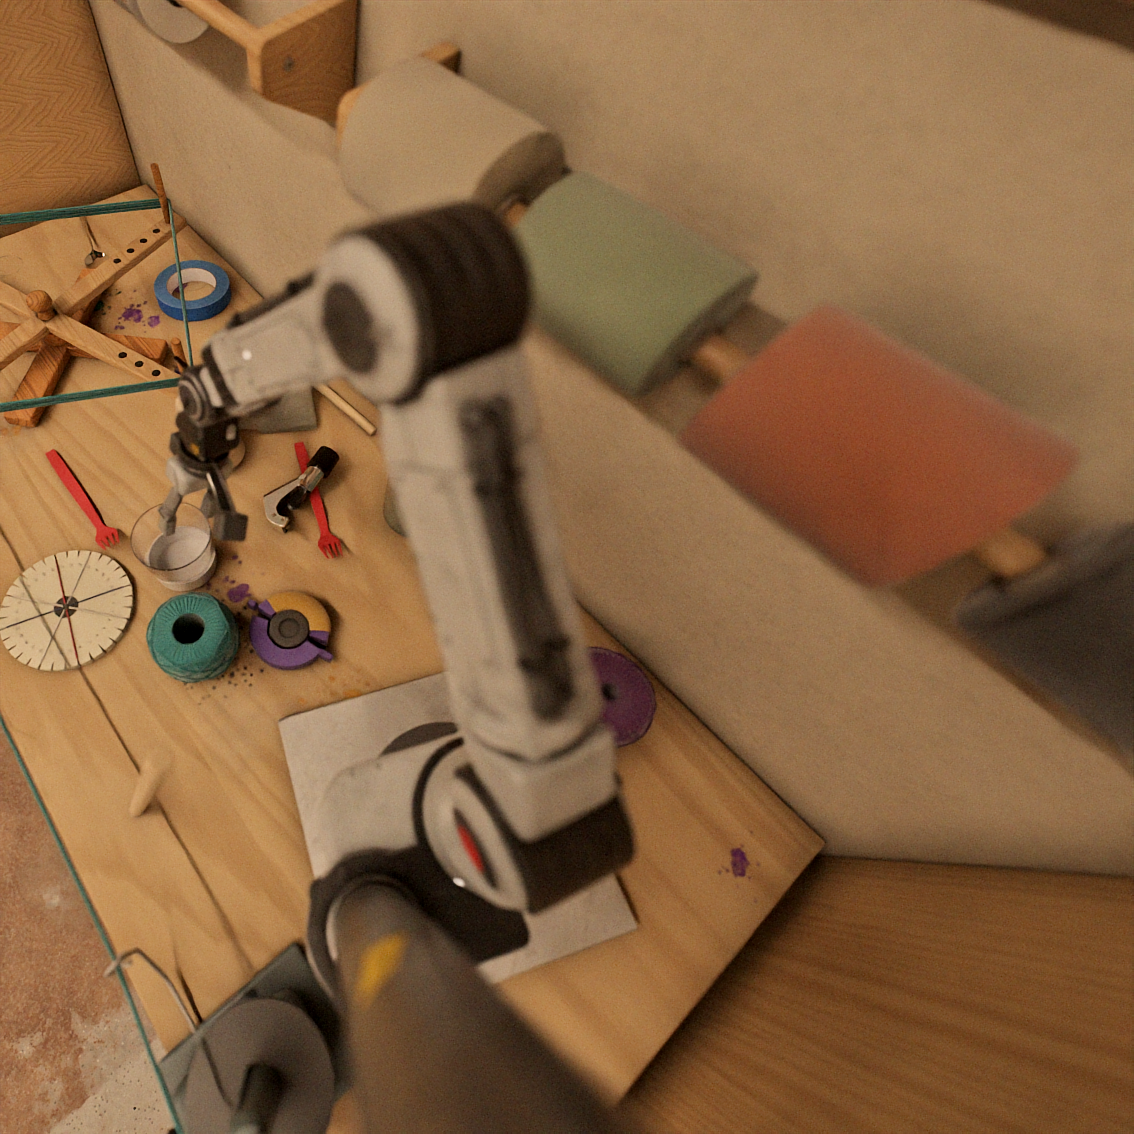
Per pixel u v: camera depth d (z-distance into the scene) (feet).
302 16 1.565
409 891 1.287
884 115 0.921
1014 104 0.813
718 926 1.826
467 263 0.651
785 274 1.149
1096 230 0.816
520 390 0.737
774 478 0.958
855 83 0.927
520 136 1.152
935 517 0.825
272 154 2.383
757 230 1.147
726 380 1.057
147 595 2.341
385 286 0.636
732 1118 1.406
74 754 2.044
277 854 1.904
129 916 1.815
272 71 1.607
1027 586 0.860
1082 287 0.854
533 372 1.859
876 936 1.560
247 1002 1.552
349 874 1.301
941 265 0.962
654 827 1.960
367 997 0.576
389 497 2.336
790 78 0.986
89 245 3.407
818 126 0.991
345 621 2.301
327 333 0.750
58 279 3.258
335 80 1.742
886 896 1.652
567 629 0.848
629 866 1.902
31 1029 3.537
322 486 2.611
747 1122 1.371
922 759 1.492
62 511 2.526
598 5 1.156
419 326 0.642
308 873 1.879
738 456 0.988
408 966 0.571
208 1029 1.525
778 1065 1.440
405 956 0.608
